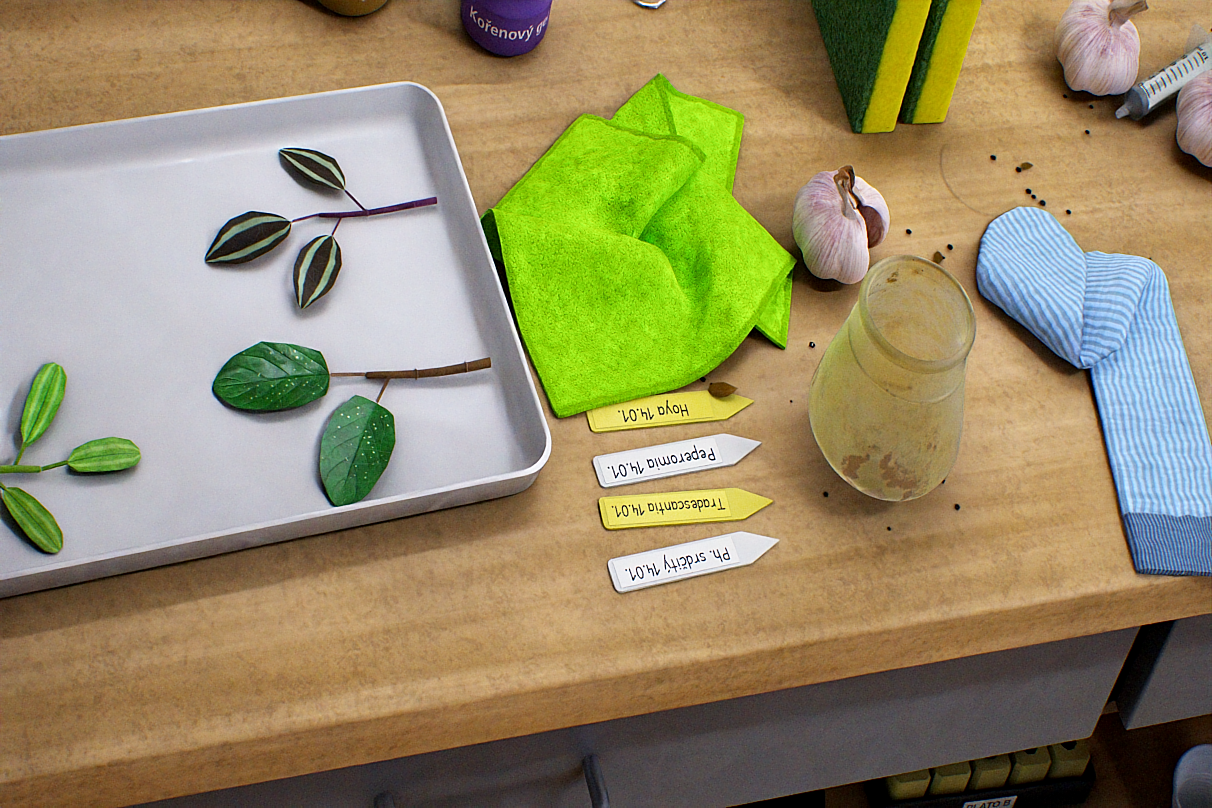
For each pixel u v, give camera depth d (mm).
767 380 1405
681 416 1376
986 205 1515
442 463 1324
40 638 1222
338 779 1313
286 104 1416
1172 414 1445
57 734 1196
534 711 1278
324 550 1283
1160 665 1503
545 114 1481
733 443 1374
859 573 1345
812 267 1438
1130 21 1577
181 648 1235
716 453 1367
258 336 1345
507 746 1342
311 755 1242
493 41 1489
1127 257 1492
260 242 1373
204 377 1323
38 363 1306
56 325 1322
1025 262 1476
